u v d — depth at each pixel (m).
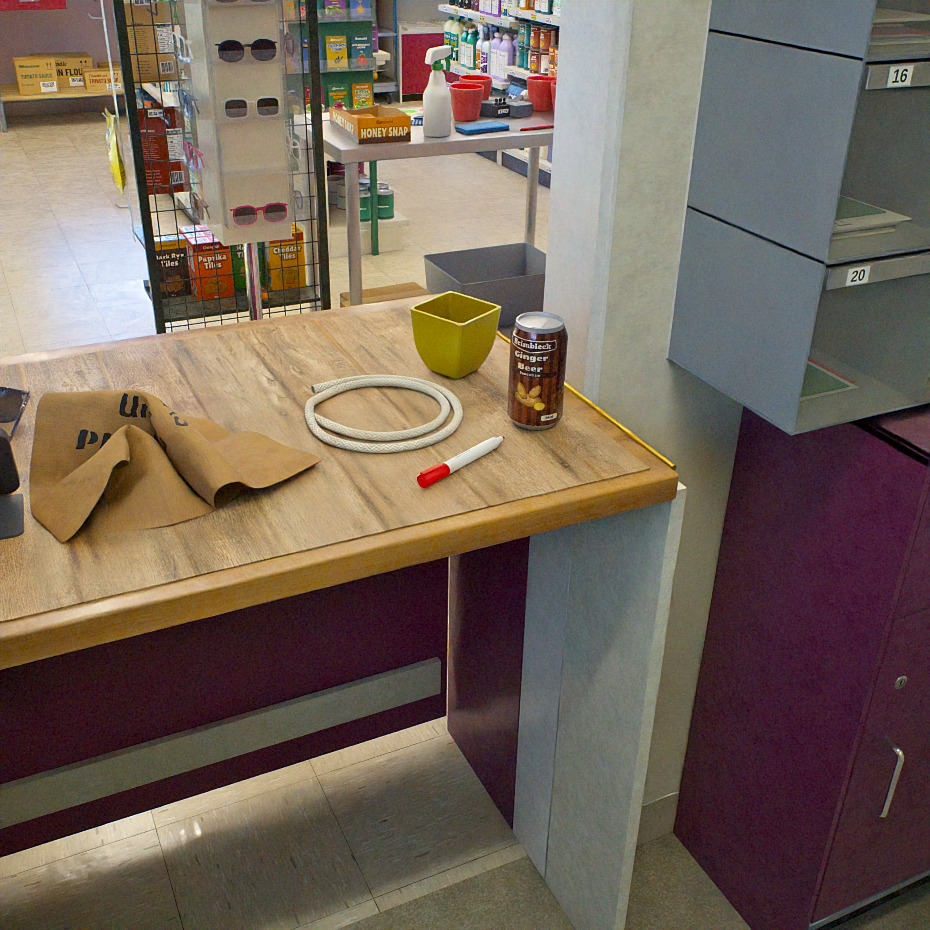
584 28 1.173
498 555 1.685
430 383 1.325
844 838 1.500
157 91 5.404
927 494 1.209
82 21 7.271
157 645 1.671
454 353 1.320
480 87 3.177
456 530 1.053
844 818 1.473
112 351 1.419
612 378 1.342
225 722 1.789
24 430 1.212
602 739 1.477
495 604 1.736
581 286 1.288
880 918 1.727
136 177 2.664
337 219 4.757
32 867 1.782
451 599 1.922
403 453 1.182
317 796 1.933
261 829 1.863
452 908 1.728
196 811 1.896
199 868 1.787
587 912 1.641
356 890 1.755
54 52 7.281
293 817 1.889
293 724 1.852
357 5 4.224
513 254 3.672
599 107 1.177
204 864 1.795
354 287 3.033
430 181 5.959
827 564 1.367
